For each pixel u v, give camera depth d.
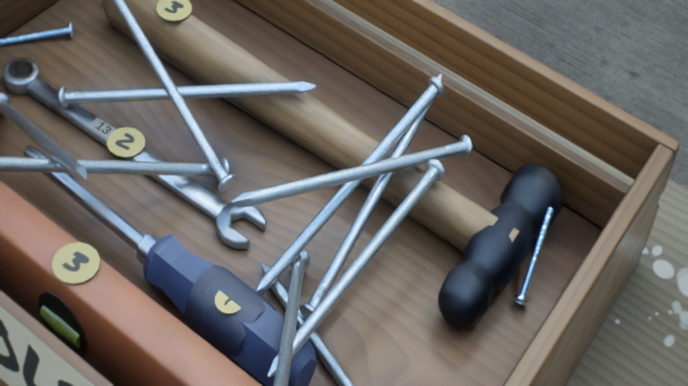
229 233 0.576
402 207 0.558
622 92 1.462
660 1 1.616
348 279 0.525
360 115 0.660
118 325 0.472
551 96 0.599
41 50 0.666
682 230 0.644
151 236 0.549
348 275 0.526
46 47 0.669
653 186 0.547
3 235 0.499
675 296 0.608
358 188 0.619
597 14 1.575
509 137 0.630
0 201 0.511
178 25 0.649
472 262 0.557
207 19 0.706
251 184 0.611
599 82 1.470
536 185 0.588
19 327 0.443
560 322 0.479
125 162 0.566
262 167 0.621
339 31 0.675
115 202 0.590
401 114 0.665
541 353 0.467
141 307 0.479
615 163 0.592
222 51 0.637
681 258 0.628
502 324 0.565
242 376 0.461
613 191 0.602
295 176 0.619
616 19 1.573
